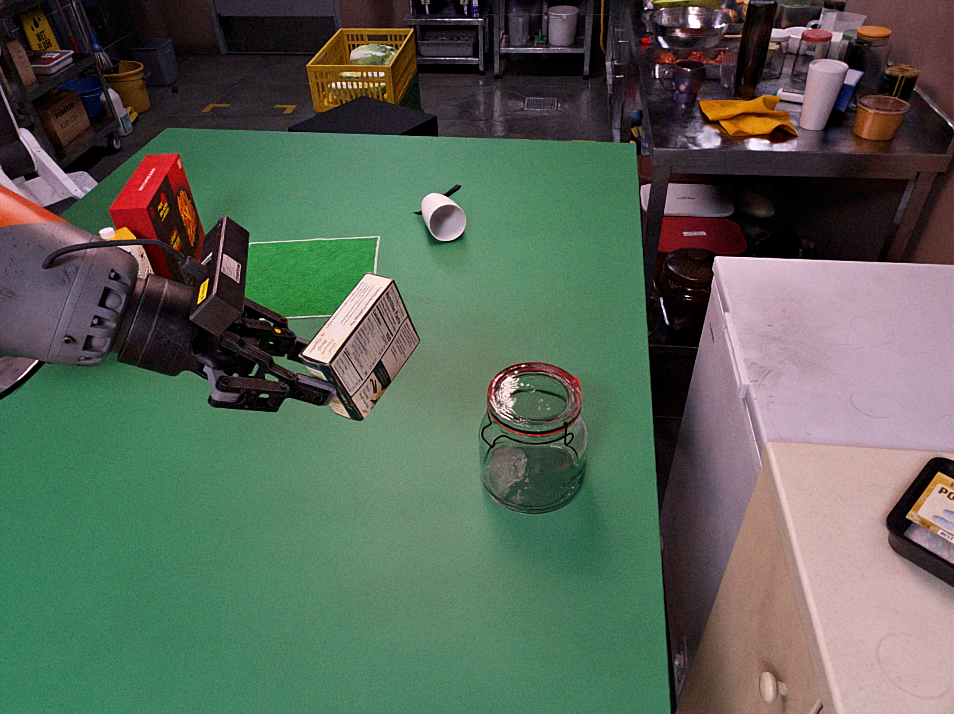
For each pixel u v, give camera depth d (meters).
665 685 0.740
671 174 2.751
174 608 0.825
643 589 0.826
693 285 2.088
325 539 0.893
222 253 0.540
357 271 1.367
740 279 1.308
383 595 0.830
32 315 0.485
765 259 1.356
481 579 0.842
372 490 0.952
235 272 0.535
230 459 1.002
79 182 2.802
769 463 0.872
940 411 1.031
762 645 0.877
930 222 1.786
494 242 1.440
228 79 4.849
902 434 0.999
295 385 0.590
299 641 0.789
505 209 1.546
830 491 0.827
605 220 1.497
